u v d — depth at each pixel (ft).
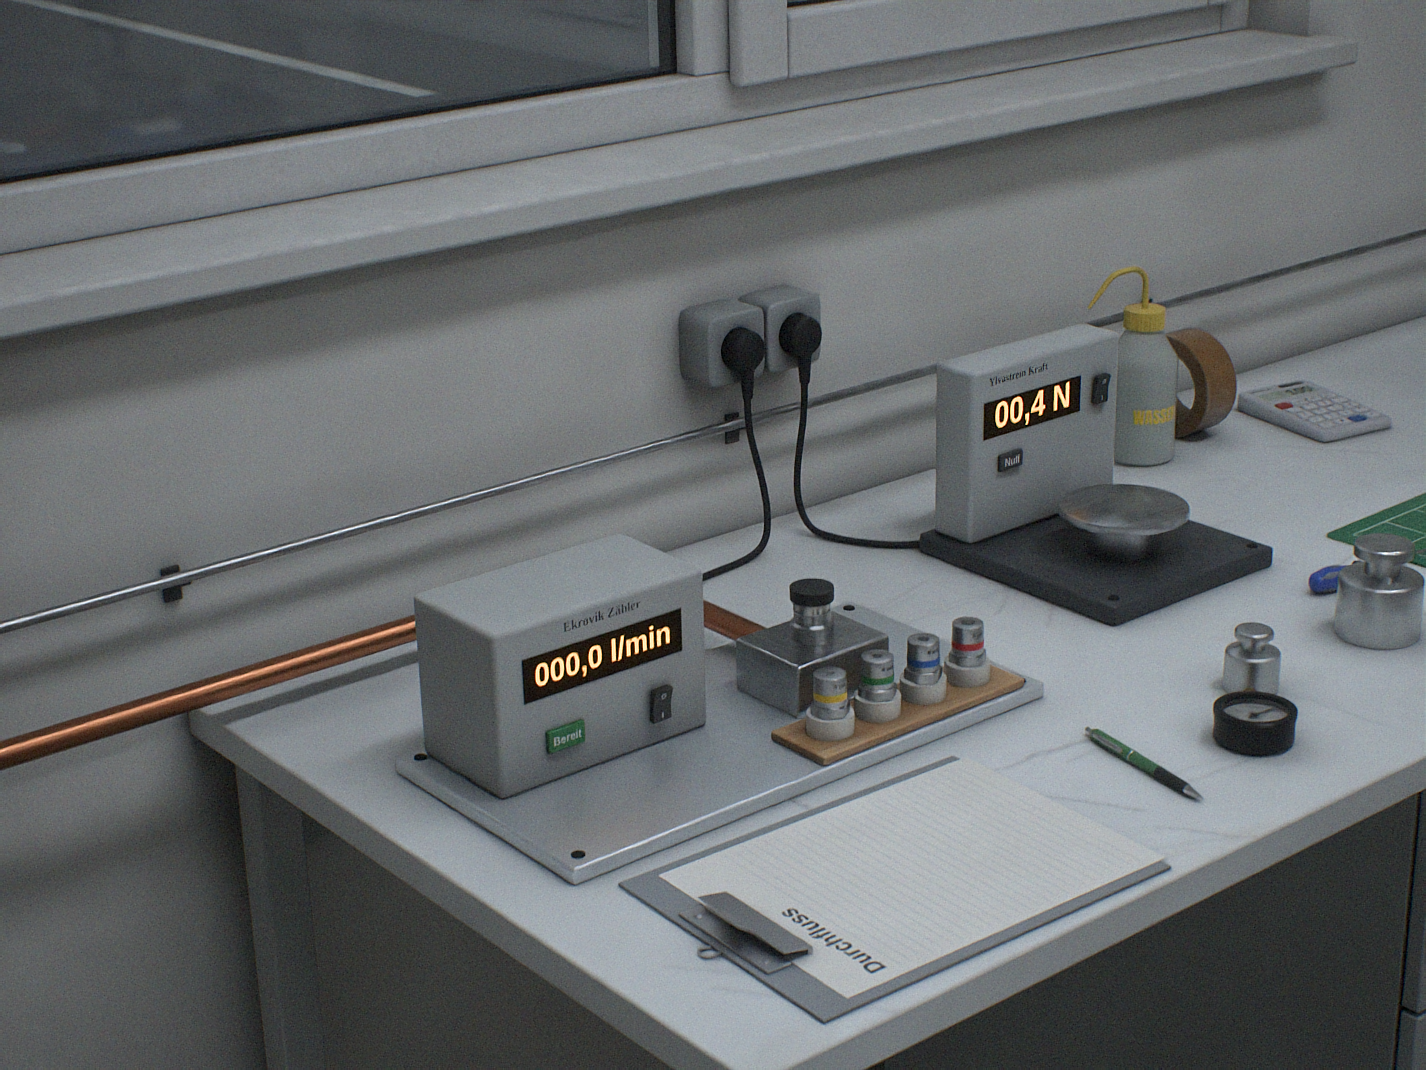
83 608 6.171
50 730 6.043
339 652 6.516
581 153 7.224
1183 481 8.016
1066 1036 7.782
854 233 7.695
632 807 5.795
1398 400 8.780
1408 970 6.578
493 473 7.035
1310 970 6.858
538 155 7.172
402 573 6.923
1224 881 5.635
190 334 6.281
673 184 6.961
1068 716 6.322
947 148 7.857
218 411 6.396
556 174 6.953
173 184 6.440
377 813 5.898
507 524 7.119
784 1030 4.942
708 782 5.911
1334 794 5.868
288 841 6.599
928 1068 8.416
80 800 6.449
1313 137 9.069
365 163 6.799
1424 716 6.269
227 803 6.753
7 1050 6.516
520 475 7.100
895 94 8.002
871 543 7.505
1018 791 5.899
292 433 6.561
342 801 5.964
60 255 6.177
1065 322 8.458
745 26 7.447
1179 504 7.209
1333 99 9.084
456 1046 7.551
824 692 6.028
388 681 6.642
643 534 7.470
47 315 5.837
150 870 6.651
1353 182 9.304
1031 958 5.238
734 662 6.593
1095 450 7.574
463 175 6.971
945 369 7.209
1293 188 9.076
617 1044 8.008
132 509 6.312
